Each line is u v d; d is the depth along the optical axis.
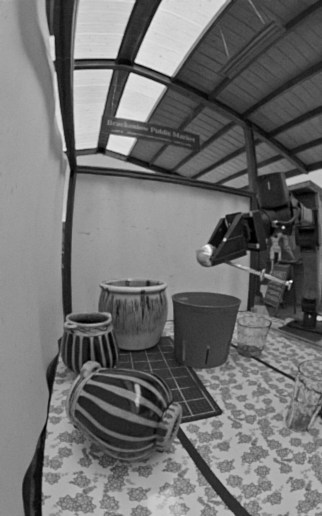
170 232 0.972
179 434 0.286
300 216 0.476
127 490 0.160
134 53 3.472
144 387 0.241
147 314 0.613
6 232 0.229
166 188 0.958
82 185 0.844
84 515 0.104
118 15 2.361
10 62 0.139
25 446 0.178
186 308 0.538
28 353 0.275
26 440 0.188
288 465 0.166
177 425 0.251
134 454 0.185
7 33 0.101
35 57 0.189
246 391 0.403
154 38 3.045
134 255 0.911
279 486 0.131
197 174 9.398
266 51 2.642
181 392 0.418
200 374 0.500
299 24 1.592
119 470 0.198
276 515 0.081
